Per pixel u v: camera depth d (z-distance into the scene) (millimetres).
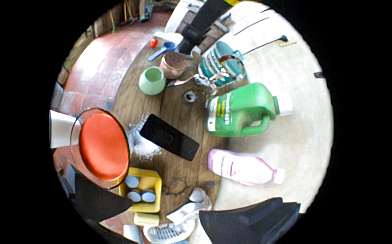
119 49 589
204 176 286
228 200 277
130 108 181
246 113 186
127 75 172
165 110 231
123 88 169
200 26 118
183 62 201
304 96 83
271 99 124
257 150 245
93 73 430
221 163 236
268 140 214
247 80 312
